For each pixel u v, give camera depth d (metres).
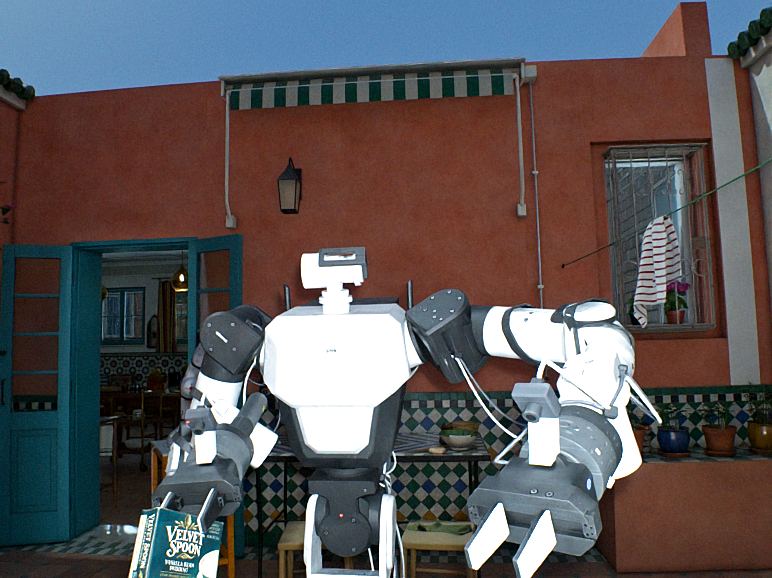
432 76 3.701
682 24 3.971
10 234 3.973
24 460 3.692
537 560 0.455
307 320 1.036
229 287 3.641
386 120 3.831
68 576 3.163
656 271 2.022
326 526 1.086
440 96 3.658
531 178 3.716
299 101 3.735
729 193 3.600
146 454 6.822
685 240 3.796
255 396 0.946
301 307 1.164
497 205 3.720
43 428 3.742
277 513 3.664
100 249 4.112
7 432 3.673
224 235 3.858
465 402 3.627
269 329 1.047
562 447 0.546
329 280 1.058
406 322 1.082
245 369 1.110
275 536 3.652
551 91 3.754
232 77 3.783
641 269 2.092
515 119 3.758
